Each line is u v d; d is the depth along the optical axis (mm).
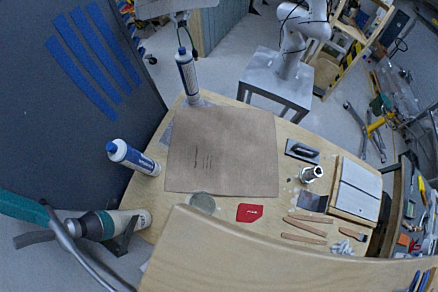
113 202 306
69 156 243
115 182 453
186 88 465
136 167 339
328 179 459
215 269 57
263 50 792
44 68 111
